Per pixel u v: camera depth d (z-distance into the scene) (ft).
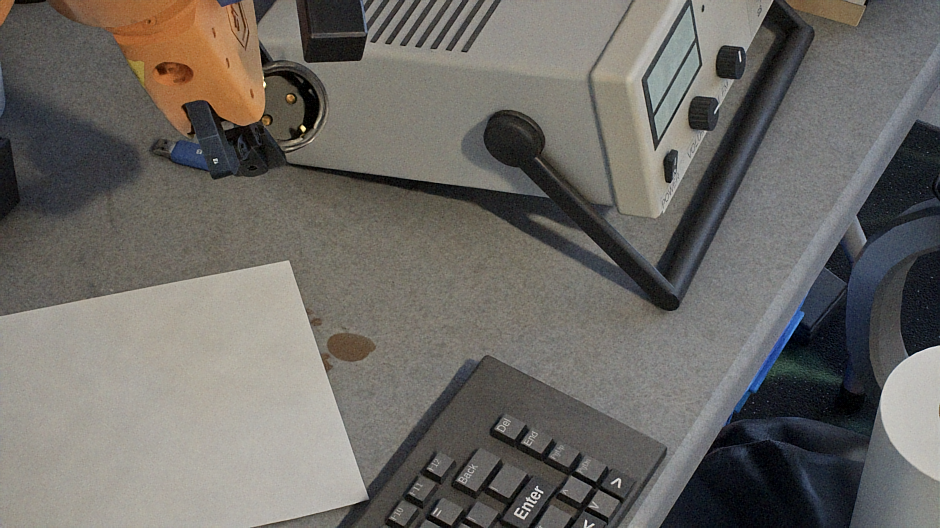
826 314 8.147
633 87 4.611
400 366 4.839
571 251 5.082
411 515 4.475
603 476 4.594
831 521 5.726
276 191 5.183
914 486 4.719
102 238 5.067
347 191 5.189
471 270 5.034
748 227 5.148
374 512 4.496
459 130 4.904
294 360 4.836
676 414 4.771
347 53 3.823
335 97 4.992
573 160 4.826
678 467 4.688
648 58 4.658
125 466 4.631
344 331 4.901
